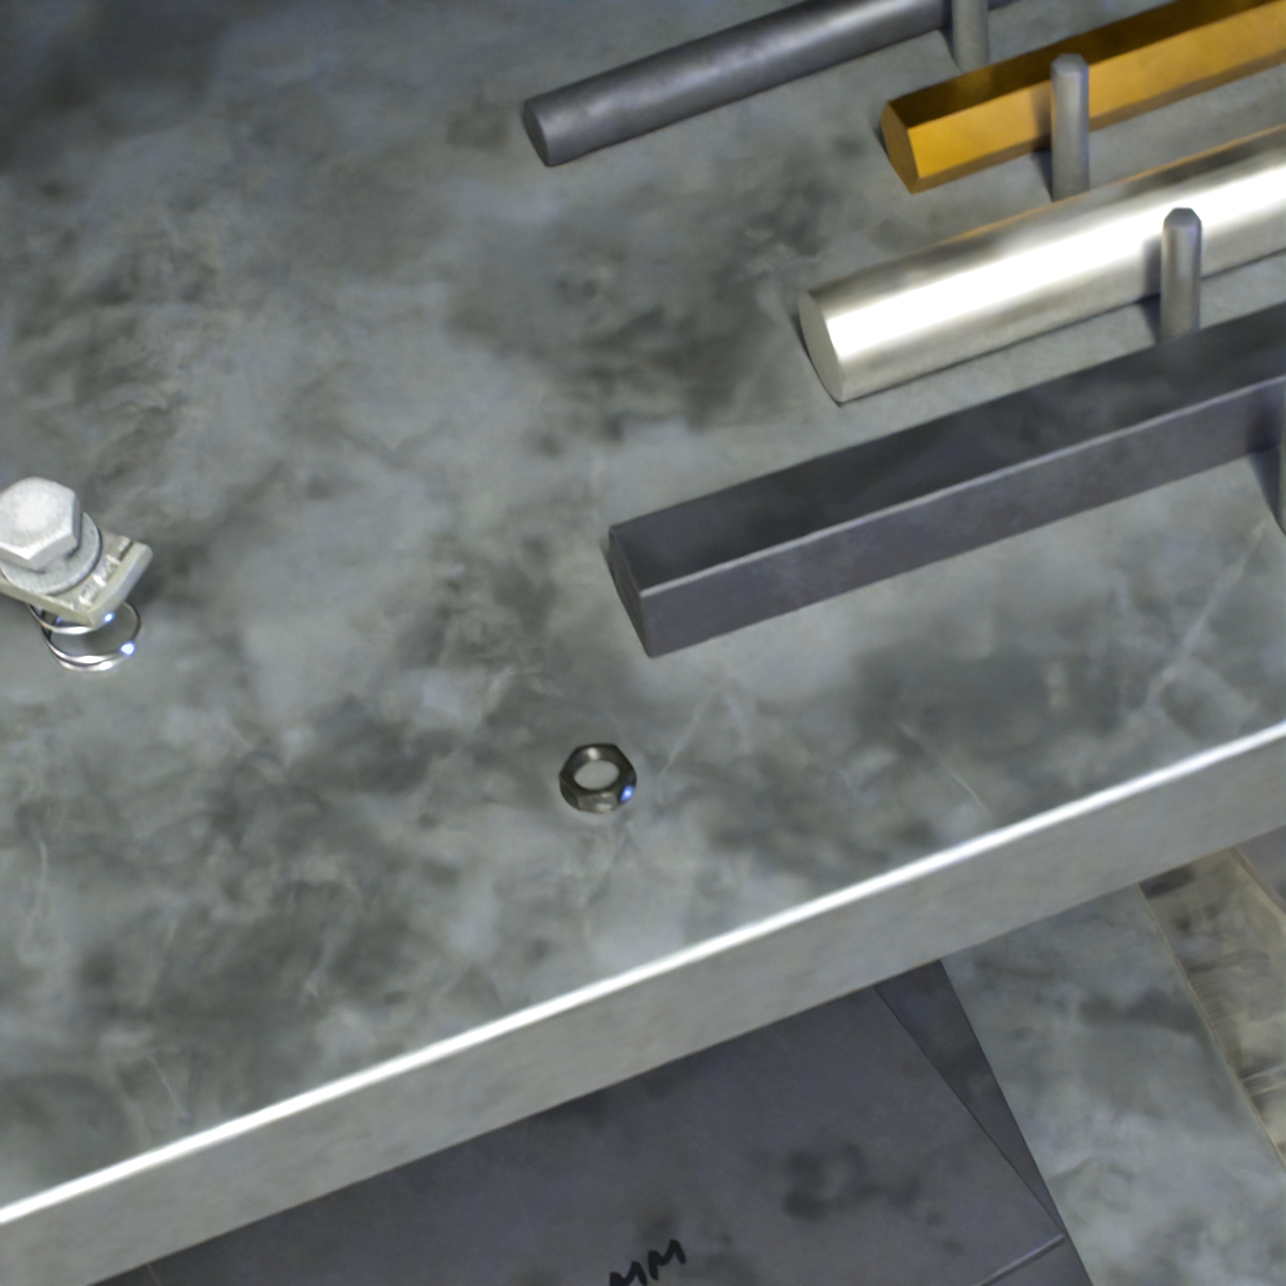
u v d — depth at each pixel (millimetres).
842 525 679
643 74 777
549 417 733
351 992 644
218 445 738
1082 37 765
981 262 716
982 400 724
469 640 696
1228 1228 1045
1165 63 763
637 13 814
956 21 780
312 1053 637
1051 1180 1061
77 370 757
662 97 777
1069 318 726
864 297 713
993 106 755
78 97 815
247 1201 644
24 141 807
